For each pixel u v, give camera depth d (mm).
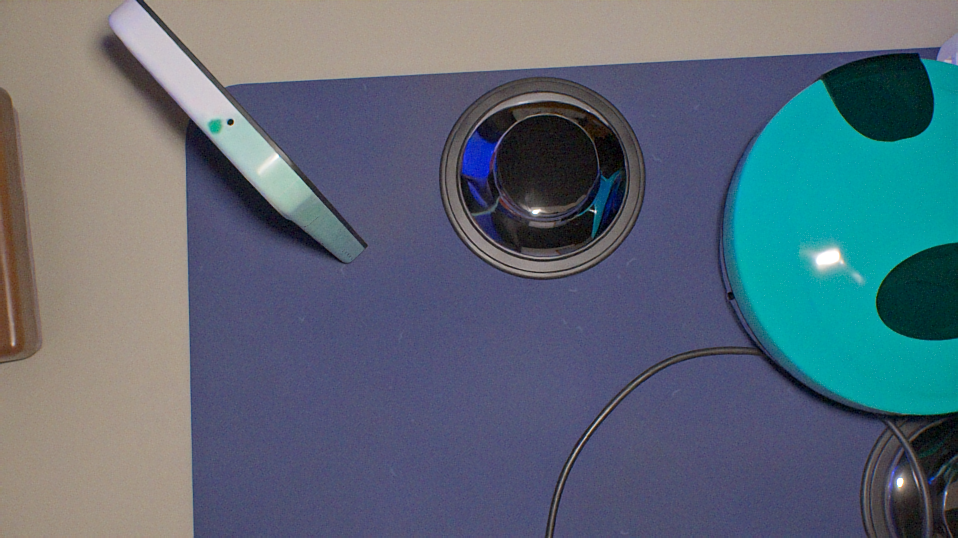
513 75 462
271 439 443
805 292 367
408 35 469
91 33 469
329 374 447
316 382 446
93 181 461
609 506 440
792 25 469
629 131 456
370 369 447
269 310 450
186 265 457
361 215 455
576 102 452
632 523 439
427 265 452
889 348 363
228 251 453
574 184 428
